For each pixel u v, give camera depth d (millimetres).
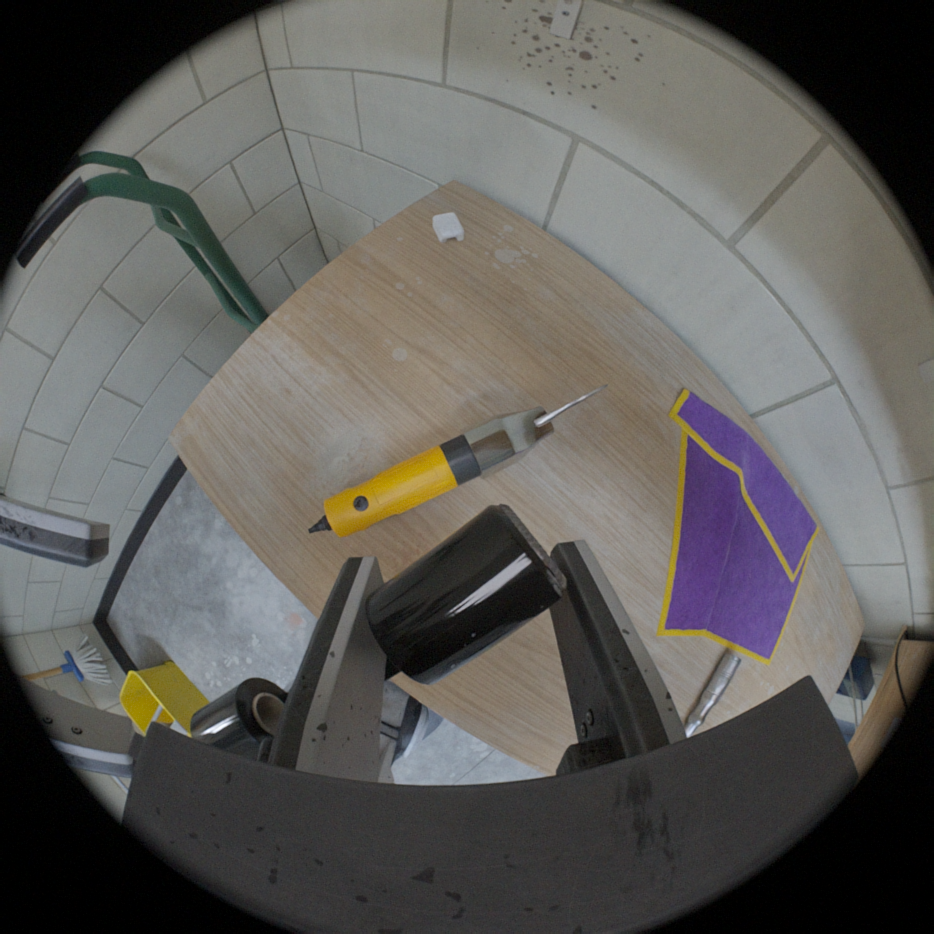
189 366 857
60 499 552
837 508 361
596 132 254
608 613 63
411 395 365
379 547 338
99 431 631
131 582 1016
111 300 460
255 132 457
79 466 597
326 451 348
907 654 200
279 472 341
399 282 386
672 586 351
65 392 450
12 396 267
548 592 65
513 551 65
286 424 349
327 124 448
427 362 372
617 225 354
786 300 253
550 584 65
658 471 374
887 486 245
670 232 309
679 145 206
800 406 331
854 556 365
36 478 427
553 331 391
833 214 132
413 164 463
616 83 181
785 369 317
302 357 362
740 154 166
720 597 353
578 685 63
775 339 302
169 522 1086
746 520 372
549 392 377
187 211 228
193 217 241
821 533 386
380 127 409
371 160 502
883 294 133
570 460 367
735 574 360
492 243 407
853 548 360
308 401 355
